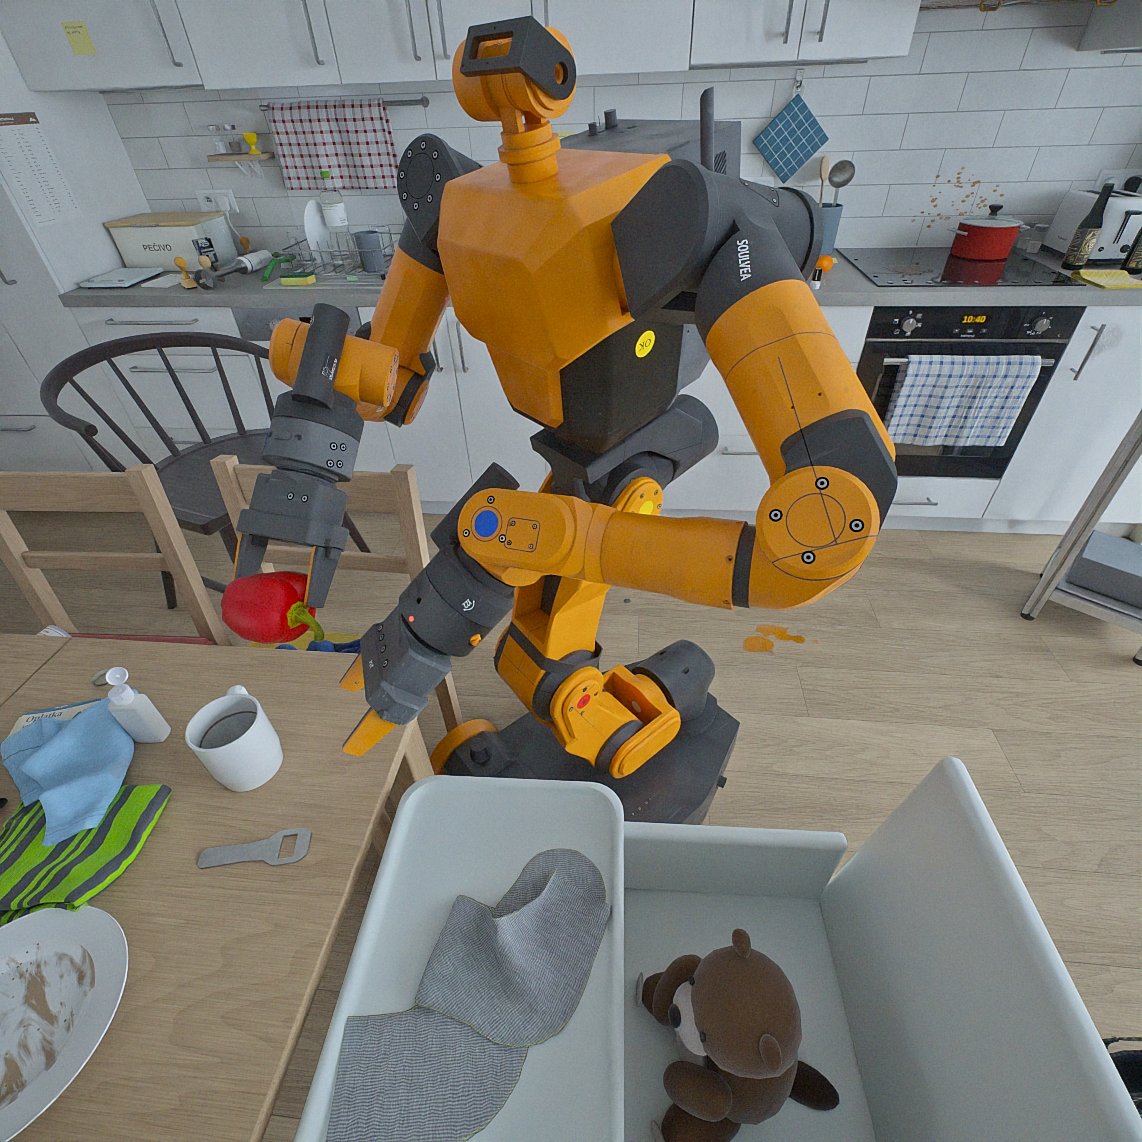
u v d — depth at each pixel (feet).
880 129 6.534
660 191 1.567
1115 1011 3.723
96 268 7.077
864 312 5.945
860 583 6.928
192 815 2.312
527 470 7.509
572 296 1.874
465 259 2.100
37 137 6.324
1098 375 6.097
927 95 6.316
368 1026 1.794
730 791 4.951
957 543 7.461
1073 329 5.850
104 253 7.174
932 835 1.846
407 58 5.738
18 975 1.885
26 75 6.138
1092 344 5.796
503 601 1.779
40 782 2.395
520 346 2.152
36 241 6.371
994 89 6.233
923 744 5.243
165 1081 1.687
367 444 7.506
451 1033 1.773
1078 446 6.590
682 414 2.817
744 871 2.382
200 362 7.025
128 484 3.845
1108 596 5.925
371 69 5.820
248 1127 1.607
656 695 4.373
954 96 6.300
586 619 3.203
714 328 1.552
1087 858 4.447
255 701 2.344
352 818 2.283
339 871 2.129
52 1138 1.601
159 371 7.010
